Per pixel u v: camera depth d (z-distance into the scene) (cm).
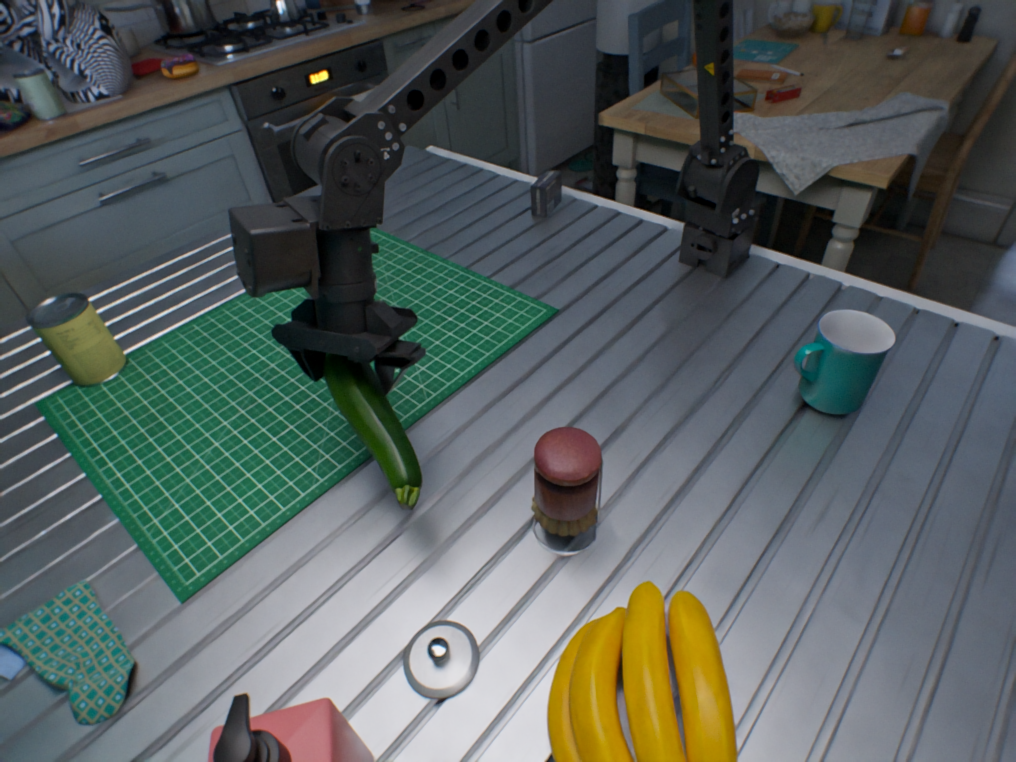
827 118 158.0
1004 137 224.7
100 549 62.5
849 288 88.7
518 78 280.8
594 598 55.7
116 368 83.0
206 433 73.9
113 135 164.4
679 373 77.4
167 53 197.7
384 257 103.1
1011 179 230.4
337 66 202.5
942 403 70.5
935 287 224.8
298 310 58.0
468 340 84.5
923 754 44.3
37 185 155.6
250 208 50.1
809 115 159.3
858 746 45.0
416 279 97.2
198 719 49.3
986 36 212.0
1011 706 46.3
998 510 59.3
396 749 47.9
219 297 97.5
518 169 307.5
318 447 71.0
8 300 160.2
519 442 70.1
